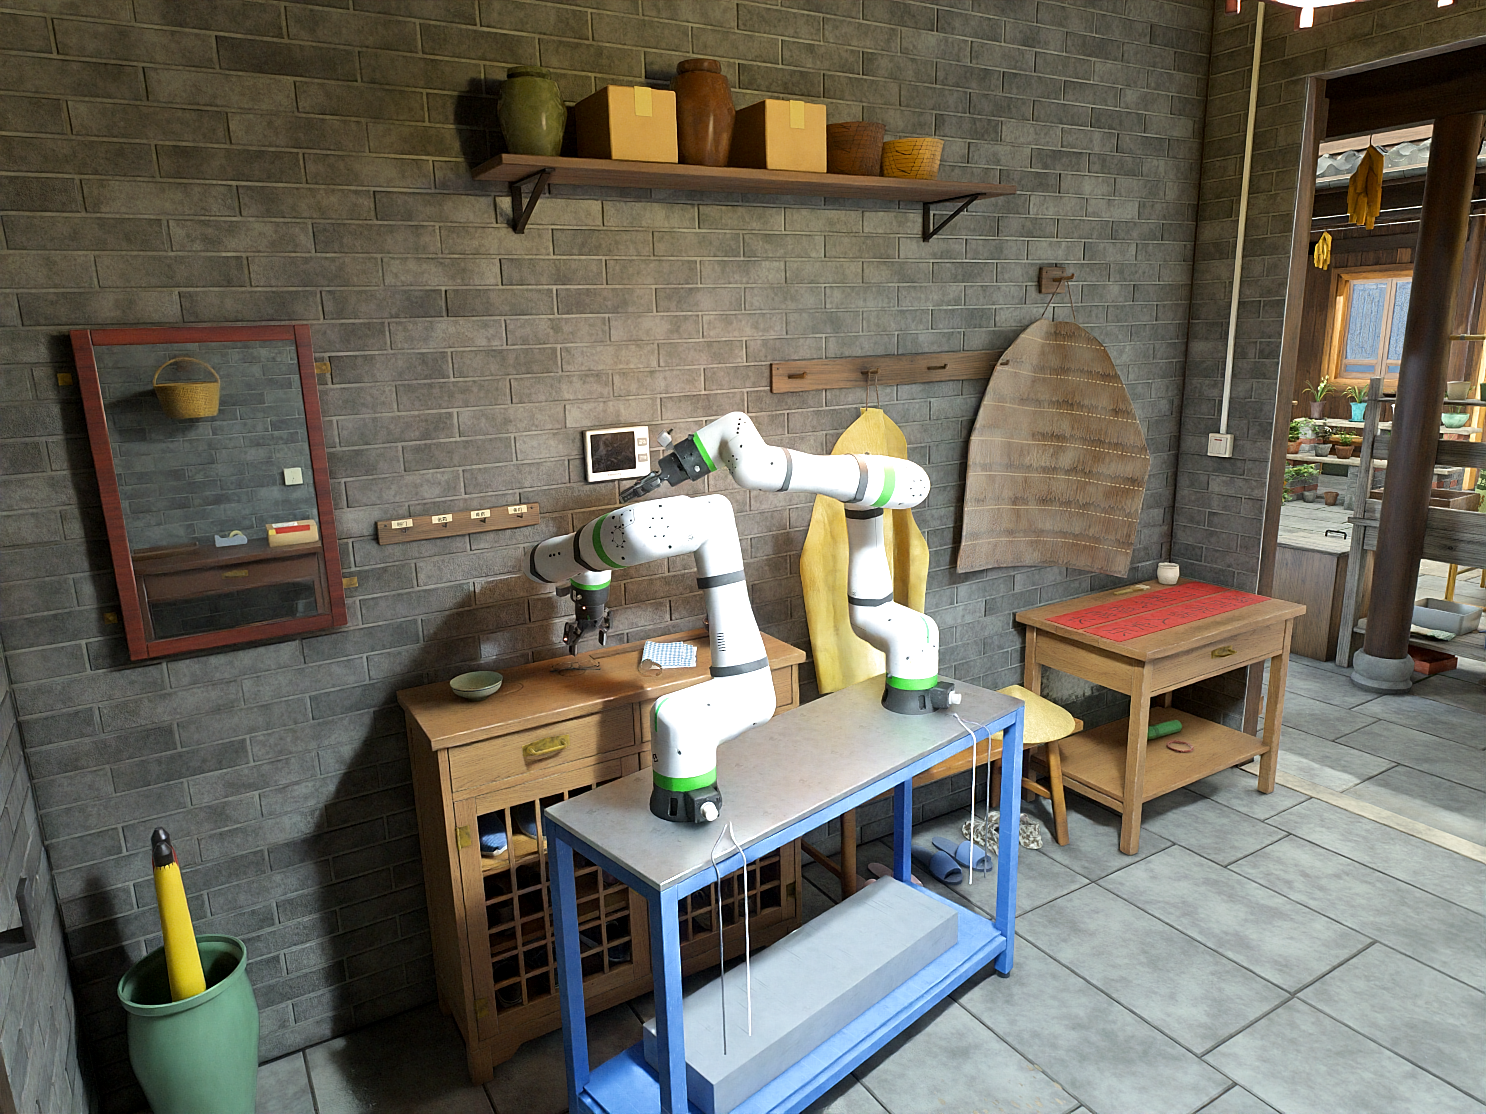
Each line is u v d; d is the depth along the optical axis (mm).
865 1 2816
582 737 2365
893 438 3061
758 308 2826
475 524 2499
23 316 1957
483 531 2515
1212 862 3274
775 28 2685
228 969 2294
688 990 2723
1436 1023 2507
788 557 3057
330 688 2411
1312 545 5118
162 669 2209
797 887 2823
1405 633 4605
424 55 2249
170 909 2064
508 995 2478
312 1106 2356
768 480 2170
